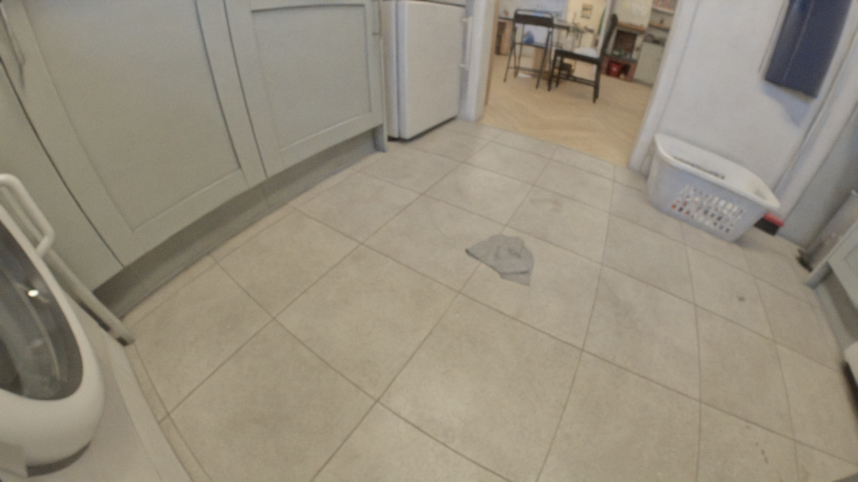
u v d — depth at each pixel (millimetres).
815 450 306
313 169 1091
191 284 705
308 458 424
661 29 4026
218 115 643
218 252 810
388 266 794
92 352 279
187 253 748
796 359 497
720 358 547
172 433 408
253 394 502
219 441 419
